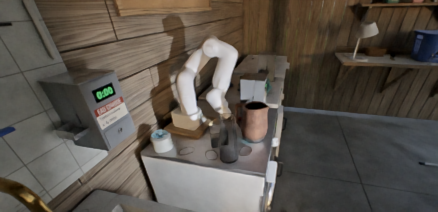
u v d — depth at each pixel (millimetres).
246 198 863
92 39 655
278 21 2486
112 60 740
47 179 567
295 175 1910
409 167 1975
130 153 891
